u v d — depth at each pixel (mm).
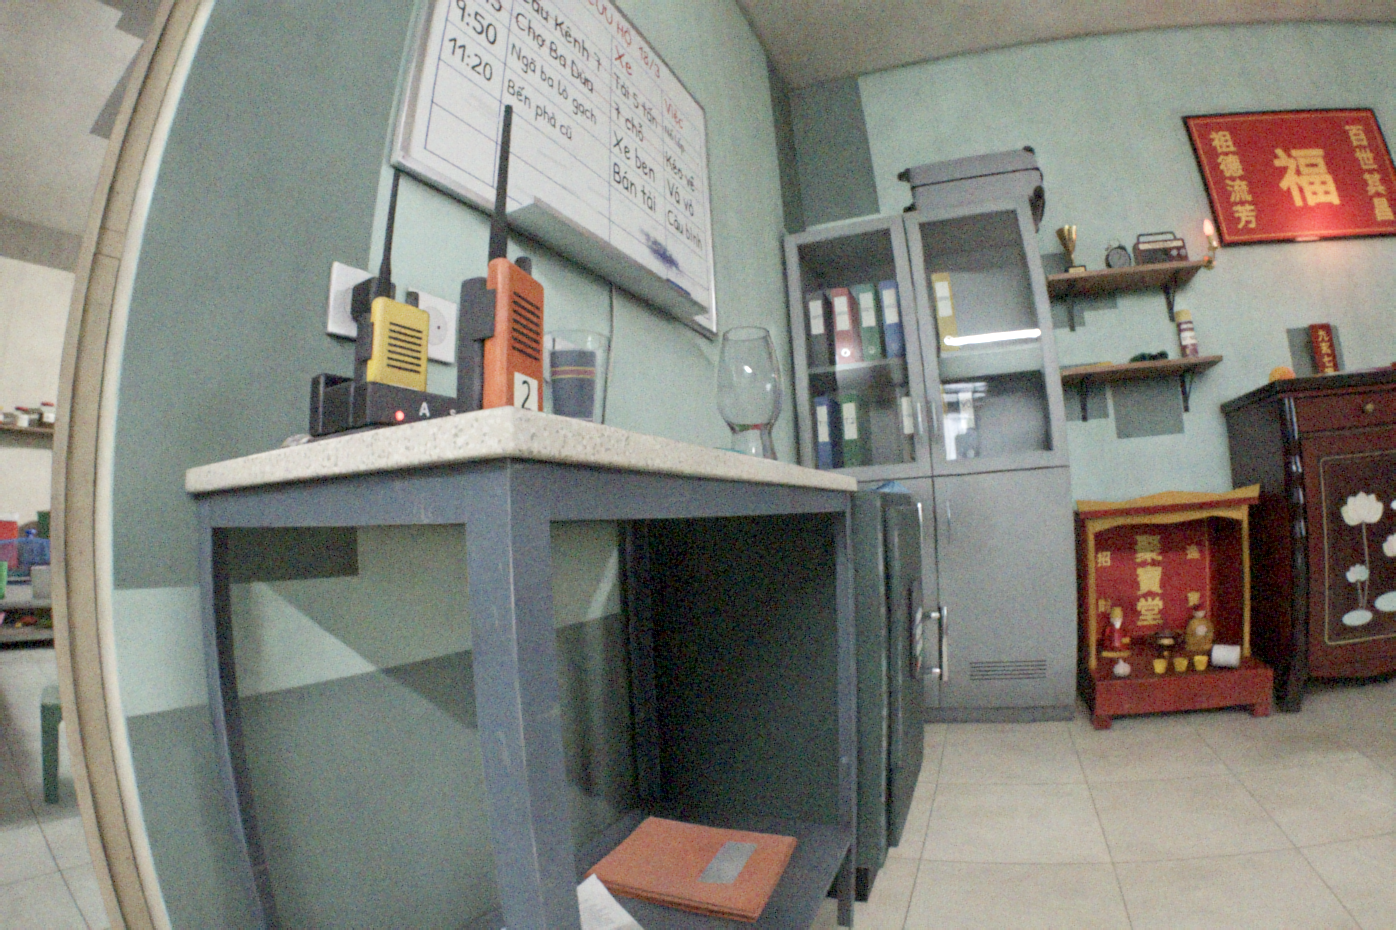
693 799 1098
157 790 374
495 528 278
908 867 1058
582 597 990
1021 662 1787
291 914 454
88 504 402
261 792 465
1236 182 1831
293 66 537
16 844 746
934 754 1638
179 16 447
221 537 462
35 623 2547
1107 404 2076
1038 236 2219
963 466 1924
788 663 1042
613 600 1070
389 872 575
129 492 397
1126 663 1739
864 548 1002
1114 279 1960
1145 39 1995
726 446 1597
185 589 436
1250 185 1803
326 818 523
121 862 360
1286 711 1335
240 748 444
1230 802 984
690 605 1132
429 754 666
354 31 608
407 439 296
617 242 1155
